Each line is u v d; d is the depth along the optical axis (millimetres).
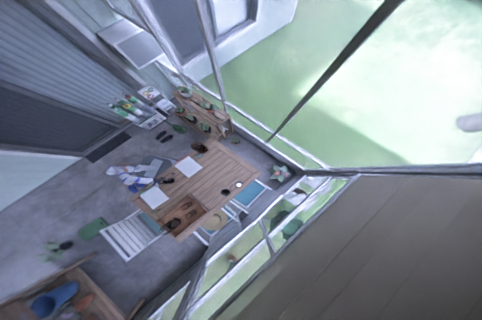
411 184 657
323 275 585
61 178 2371
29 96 1553
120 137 2538
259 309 653
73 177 2374
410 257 447
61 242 2137
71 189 2326
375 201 714
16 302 1330
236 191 1611
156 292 1981
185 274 1949
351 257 568
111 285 2002
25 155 1821
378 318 388
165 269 2048
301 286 608
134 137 2546
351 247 602
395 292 406
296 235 893
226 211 1671
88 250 2110
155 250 2108
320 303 509
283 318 552
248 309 696
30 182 2185
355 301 449
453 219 453
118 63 1683
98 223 2175
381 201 689
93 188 2330
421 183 627
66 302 1706
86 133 2186
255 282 814
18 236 2158
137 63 1614
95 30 1356
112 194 2306
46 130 1796
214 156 1712
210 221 1672
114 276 2029
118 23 1405
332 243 681
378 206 678
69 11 1175
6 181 1938
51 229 2181
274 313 590
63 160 2256
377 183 809
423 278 393
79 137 2321
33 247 2121
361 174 1057
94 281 2015
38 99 1621
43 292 1771
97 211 2243
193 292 1342
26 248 2118
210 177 1651
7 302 1301
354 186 926
